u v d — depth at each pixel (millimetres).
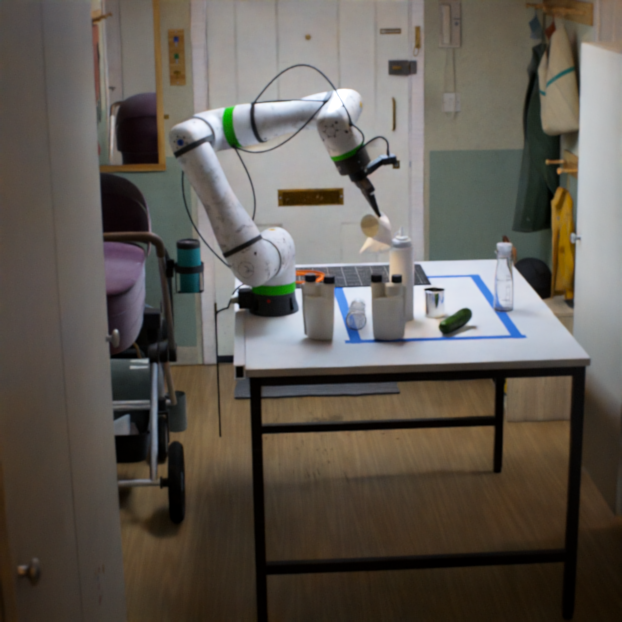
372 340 3792
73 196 2587
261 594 3740
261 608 3751
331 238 6127
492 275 4511
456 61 5941
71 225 2550
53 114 2354
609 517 4495
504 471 4916
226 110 3976
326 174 6050
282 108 3919
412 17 5869
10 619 1874
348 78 5947
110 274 4358
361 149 3788
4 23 1905
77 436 2552
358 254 6158
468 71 5955
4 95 1898
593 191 3936
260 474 3646
